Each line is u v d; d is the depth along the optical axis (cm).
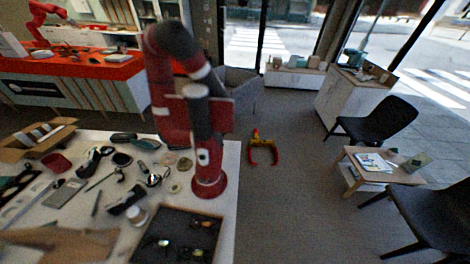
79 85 189.9
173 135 68.6
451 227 106.5
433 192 123.8
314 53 357.9
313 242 131.7
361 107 202.0
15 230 43.3
